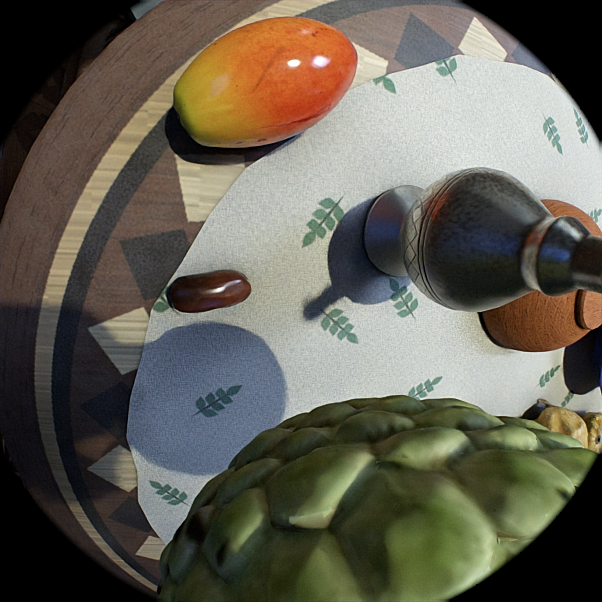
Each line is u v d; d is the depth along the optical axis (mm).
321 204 160
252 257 160
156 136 134
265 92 101
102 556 199
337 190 160
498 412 247
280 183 152
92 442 169
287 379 186
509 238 90
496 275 96
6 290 135
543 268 81
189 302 141
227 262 157
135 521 194
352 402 56
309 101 108
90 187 133
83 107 122
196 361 169
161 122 132
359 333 189
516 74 163
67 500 177
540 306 172
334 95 113
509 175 104
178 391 172
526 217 88
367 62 145
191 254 152
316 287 173
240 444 192
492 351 223
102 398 163
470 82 159
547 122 178
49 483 171
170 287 141
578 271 73
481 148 172
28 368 148
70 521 183
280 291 169
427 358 208
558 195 197
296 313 175
